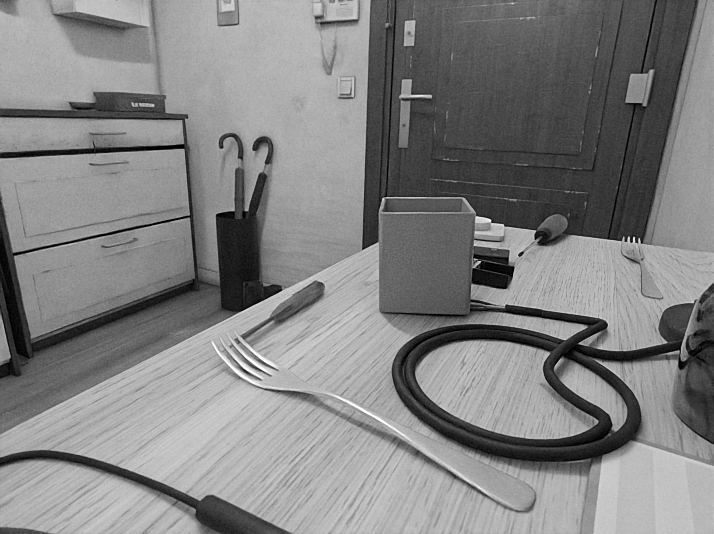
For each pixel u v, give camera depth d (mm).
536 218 1777
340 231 2208
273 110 2206
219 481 202
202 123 2430
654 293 442
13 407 1536
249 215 2272
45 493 193
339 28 1950
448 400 266
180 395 263
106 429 233
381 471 211
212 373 286
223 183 2470
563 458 214
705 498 197
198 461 214
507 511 191
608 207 1661
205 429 235
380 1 1831
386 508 191
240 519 171
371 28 1875
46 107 2015
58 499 190
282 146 2235
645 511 190
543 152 1706
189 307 2368
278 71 2139
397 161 1986
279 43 2099
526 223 1799
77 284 1956
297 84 2111
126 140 2051
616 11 1501
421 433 237
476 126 1791
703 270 526
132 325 2150
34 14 1916
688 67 1455
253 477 205
